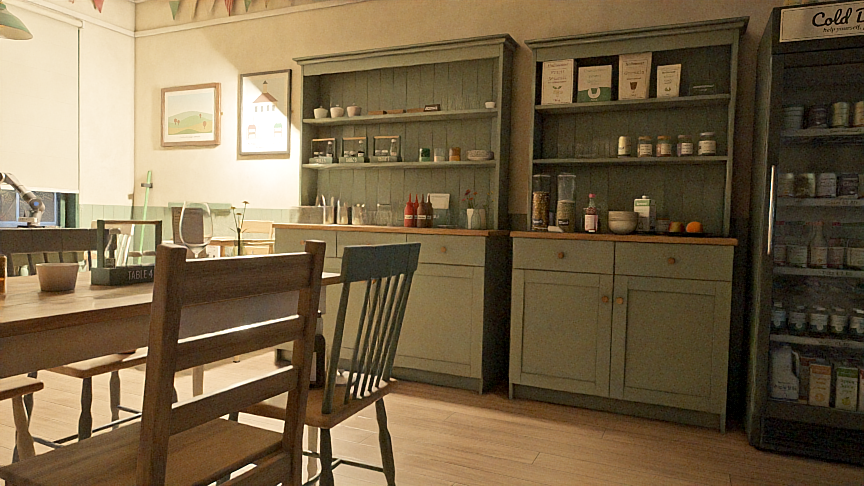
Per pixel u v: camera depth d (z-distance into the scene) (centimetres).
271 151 415.5
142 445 90.6
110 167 459.8
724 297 258.8
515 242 298.8
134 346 130.2
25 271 368.5
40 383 164.0
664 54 304.4
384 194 377.7
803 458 236.0
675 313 268.2
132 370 340.2
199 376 217.3
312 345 122.6
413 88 366.7
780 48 230.7
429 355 322.2
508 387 326.0
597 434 256.8
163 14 460.0
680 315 267.3
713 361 261.4
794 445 235.5
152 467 90.1
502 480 208.5
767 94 237.0
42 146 409.4
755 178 265.7
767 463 230.0
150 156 470.5
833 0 238.3
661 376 271.5
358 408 152.2
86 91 439.0
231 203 435.5
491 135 345.8
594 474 215.6
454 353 315.8
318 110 378.3
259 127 420.7
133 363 192.0
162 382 89.1
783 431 237.6
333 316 348.6
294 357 122.0
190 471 108.6
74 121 429.9
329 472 143.9
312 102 390.5
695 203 300.1
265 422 260.6
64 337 115.5
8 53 387.0
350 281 136.9
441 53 338.3
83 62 435.9
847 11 220.7
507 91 332.9
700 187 298.9
